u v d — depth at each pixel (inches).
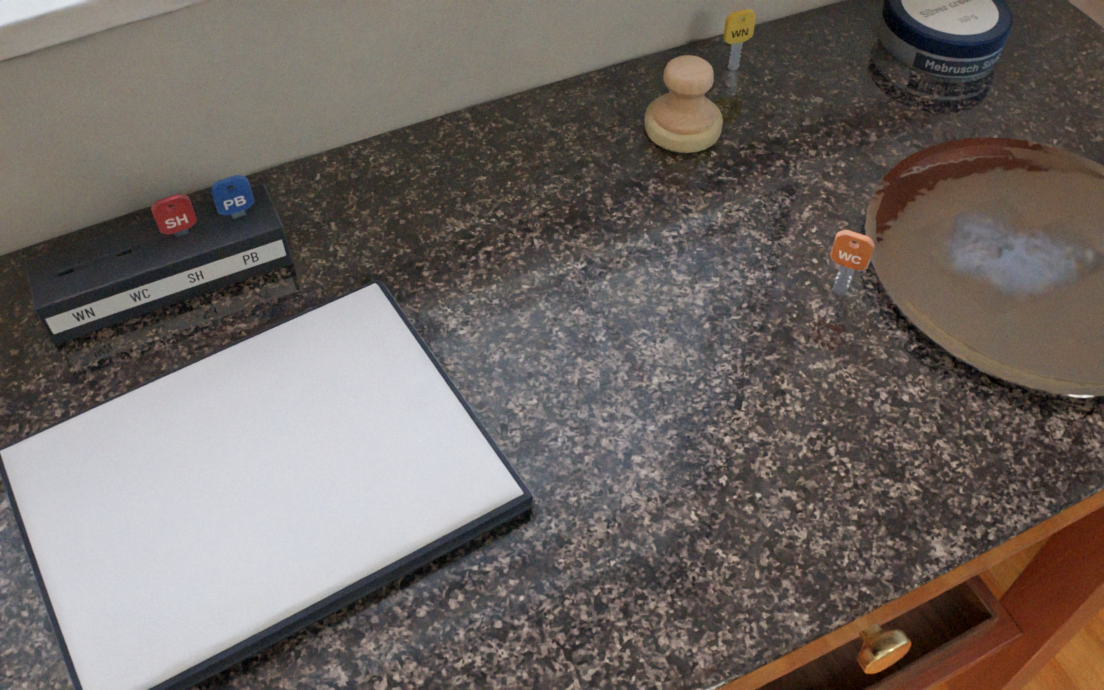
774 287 25.32
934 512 21.47
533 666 19.48
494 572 20.69
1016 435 22.64
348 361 23.15
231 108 26.27
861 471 22.10
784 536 21.16
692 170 27.90
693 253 26.02
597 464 22.24
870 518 21.40
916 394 23.34
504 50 28.80
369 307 24.12
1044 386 22.94
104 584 19.78
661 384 23.53
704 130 28.02
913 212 26.84
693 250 26.08
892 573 20.62
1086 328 24.43
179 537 20.43
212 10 24.05
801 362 23.91
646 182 27.60
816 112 29.43
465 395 23.35
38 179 25.19
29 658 19.45
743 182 27.61
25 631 19.80
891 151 28.42
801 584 20.50
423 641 19.79
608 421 22.92
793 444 22.53
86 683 18.58
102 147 25.38
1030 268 25.55
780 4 32.11
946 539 21.08
